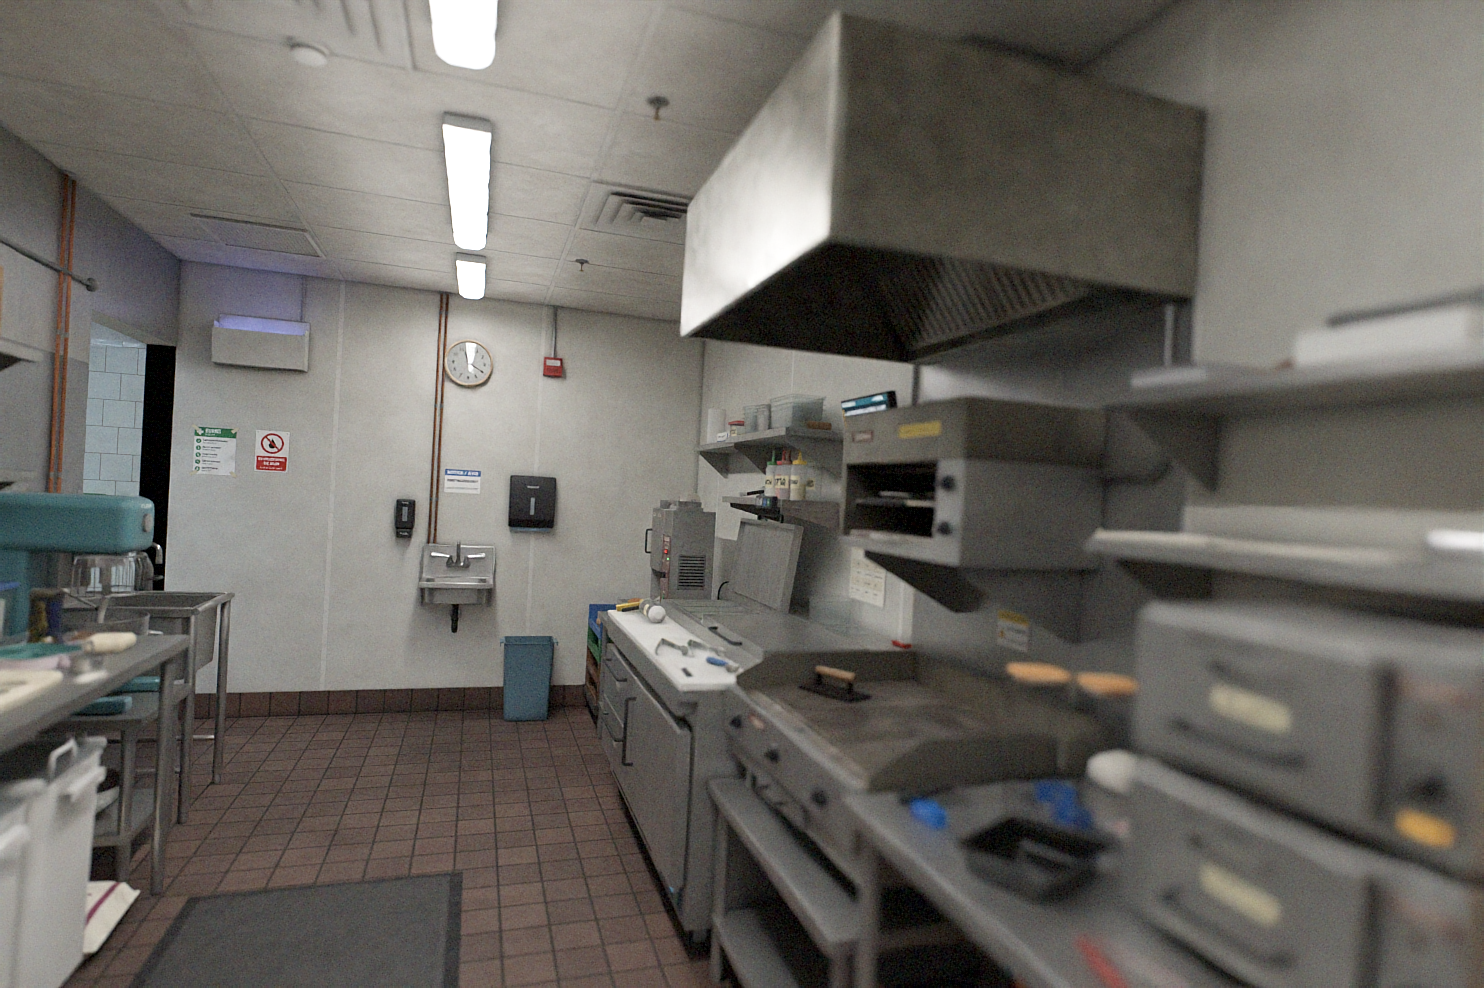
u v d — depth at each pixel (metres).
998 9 1.938
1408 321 1.175
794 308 2.668
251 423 4.860
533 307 5.371
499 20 2.099
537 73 2.359
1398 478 1.376
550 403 5.420
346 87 2.508
